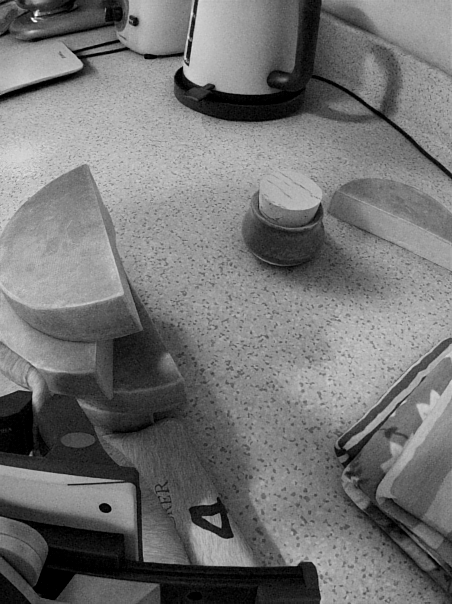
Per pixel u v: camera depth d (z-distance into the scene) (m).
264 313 0.361
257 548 0.249
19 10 0.879
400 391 0.304
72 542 0.094
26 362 0.174
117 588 0.089
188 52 0.533
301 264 0.397
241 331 0.348
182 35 0.663
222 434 0.295
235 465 0.282
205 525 0.240
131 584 0.091
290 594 0.090
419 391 0.293
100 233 0.237
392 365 0.336
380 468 0.255
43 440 0.147
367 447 0.266
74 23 0.766
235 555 0.230
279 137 0.533
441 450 0.252
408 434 0.271
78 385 0.225
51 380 0.227
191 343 0.339
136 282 0.373
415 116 0.559
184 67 0.558
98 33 0.782
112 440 0.278
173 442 0.265
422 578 0.234
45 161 0.480
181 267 0.387
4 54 0.730
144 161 0.484
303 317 0.360
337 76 0.652
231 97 0.538
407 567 0.240
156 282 0.375
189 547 0.236
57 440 0.133
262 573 0.097
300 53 0.454
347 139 0.543
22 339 0.237
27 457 0.104
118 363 0.257
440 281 0.396
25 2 0.717
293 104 0.562
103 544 0.095
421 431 0.262
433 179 0.504
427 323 0.363
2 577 0.071
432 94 0.517
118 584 0.090
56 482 0.096
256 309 0.363
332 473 0.281
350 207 0.423
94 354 0.225
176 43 0.669
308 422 0.303
